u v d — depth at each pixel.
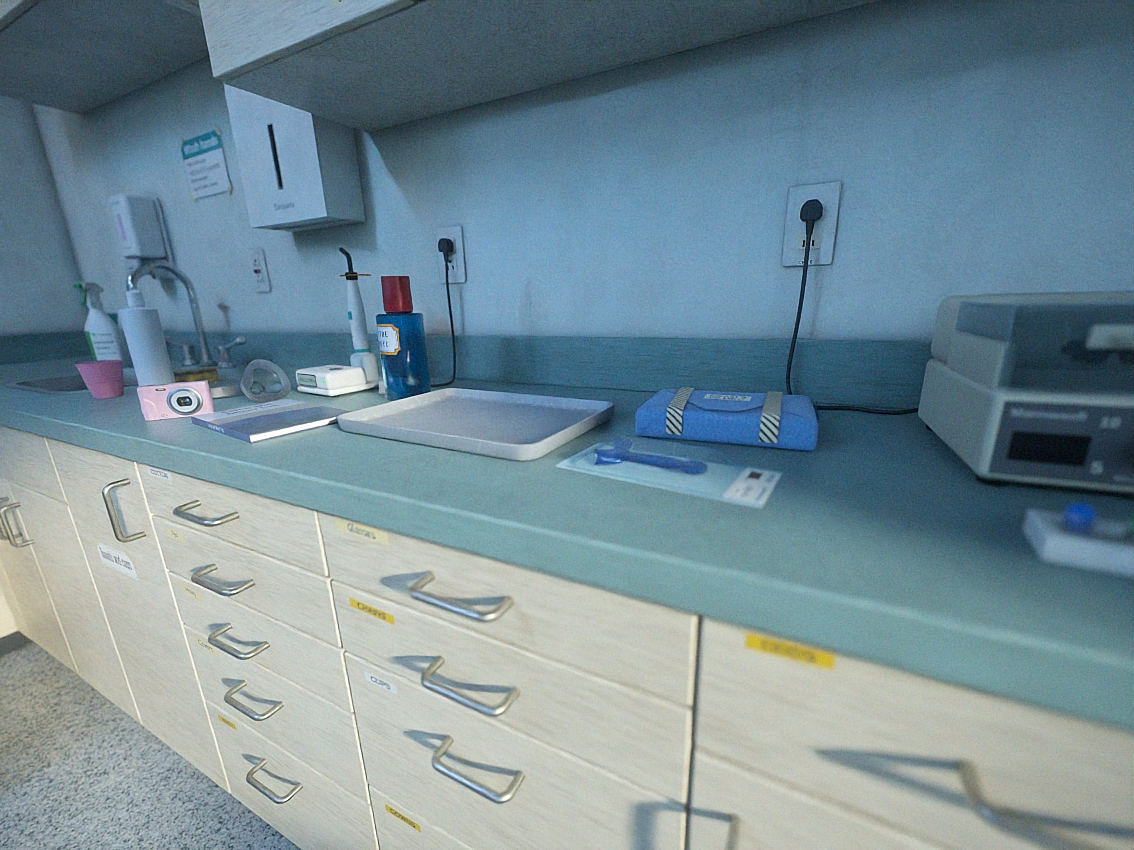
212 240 1.427
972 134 0.622
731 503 0.415
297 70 0.772
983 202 0.633
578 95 0.836
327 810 0.754
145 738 1.198
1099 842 0.274
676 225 0.817
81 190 1.706
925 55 0.623
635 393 0.887
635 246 0.857
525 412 0.748
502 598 0.450
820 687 0.328
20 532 1.169
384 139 1.049
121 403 0.933
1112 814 0.268
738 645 0.349
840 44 0.659
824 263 0.728
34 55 1.207
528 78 0.823
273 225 1.146
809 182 0.715
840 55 0.662
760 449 0.554
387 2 0.611
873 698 0.313
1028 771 0.282
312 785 0.756
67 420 0.801
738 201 0.764
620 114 0.813
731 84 0.729
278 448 0.611
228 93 1.086
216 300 1.496
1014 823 0.261
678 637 0.371
